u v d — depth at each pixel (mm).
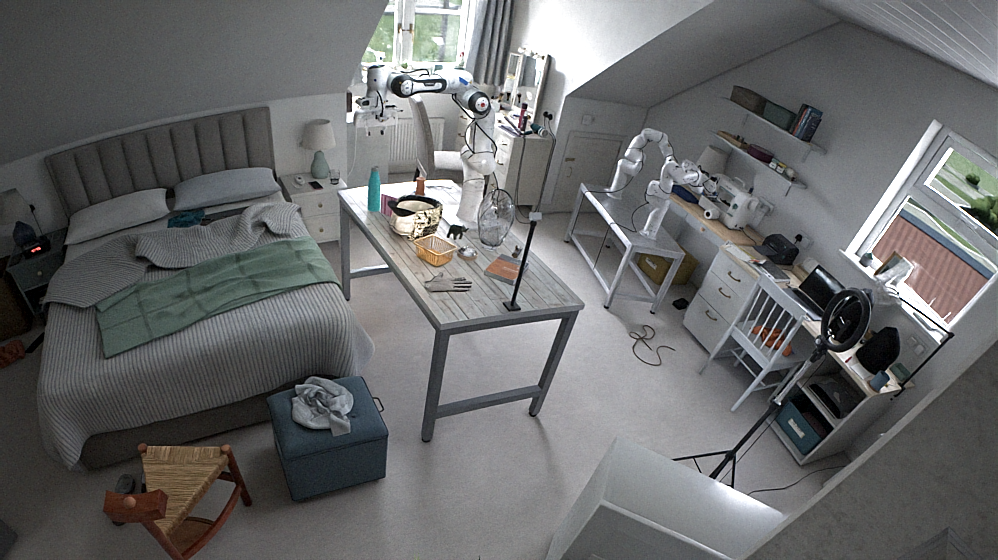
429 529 2391
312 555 2310
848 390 2566
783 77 2062
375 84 1611
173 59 1891
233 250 2394
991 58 719
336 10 1773
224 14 1631
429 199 2170
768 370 2549
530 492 2512
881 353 2046
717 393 2980
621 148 3531
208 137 2662
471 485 2518
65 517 2368
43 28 1323
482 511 2448
